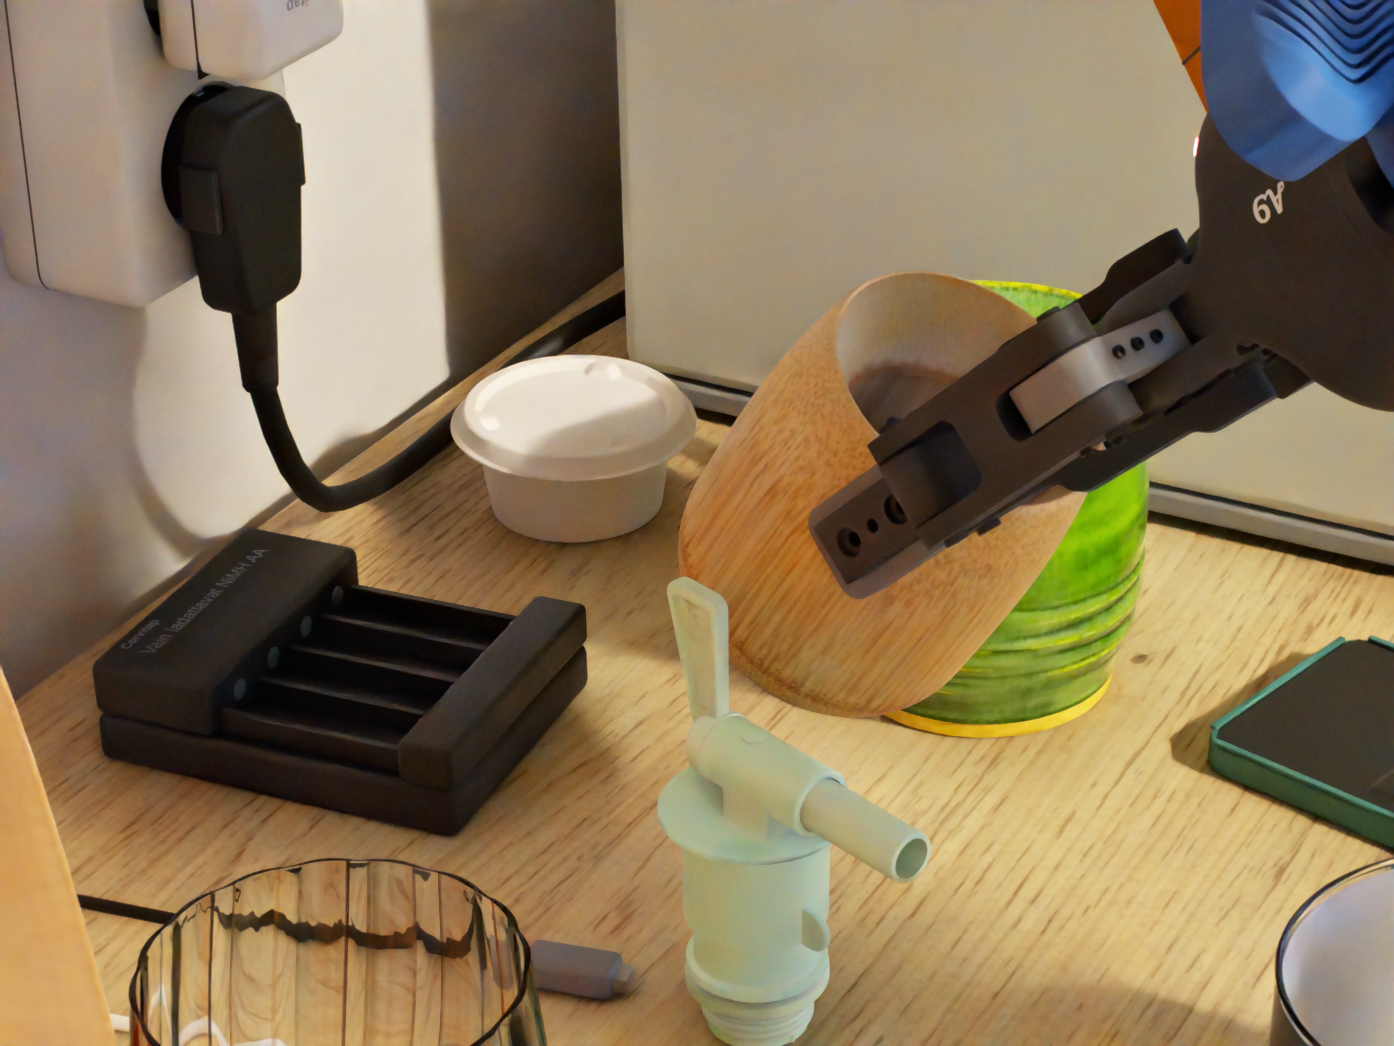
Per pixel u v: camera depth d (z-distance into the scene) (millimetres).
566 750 848
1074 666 838
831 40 935
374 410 1044
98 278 849
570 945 758
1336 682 854
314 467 1020
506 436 943
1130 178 906
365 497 952
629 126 983
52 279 858
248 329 874
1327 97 542
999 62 910
